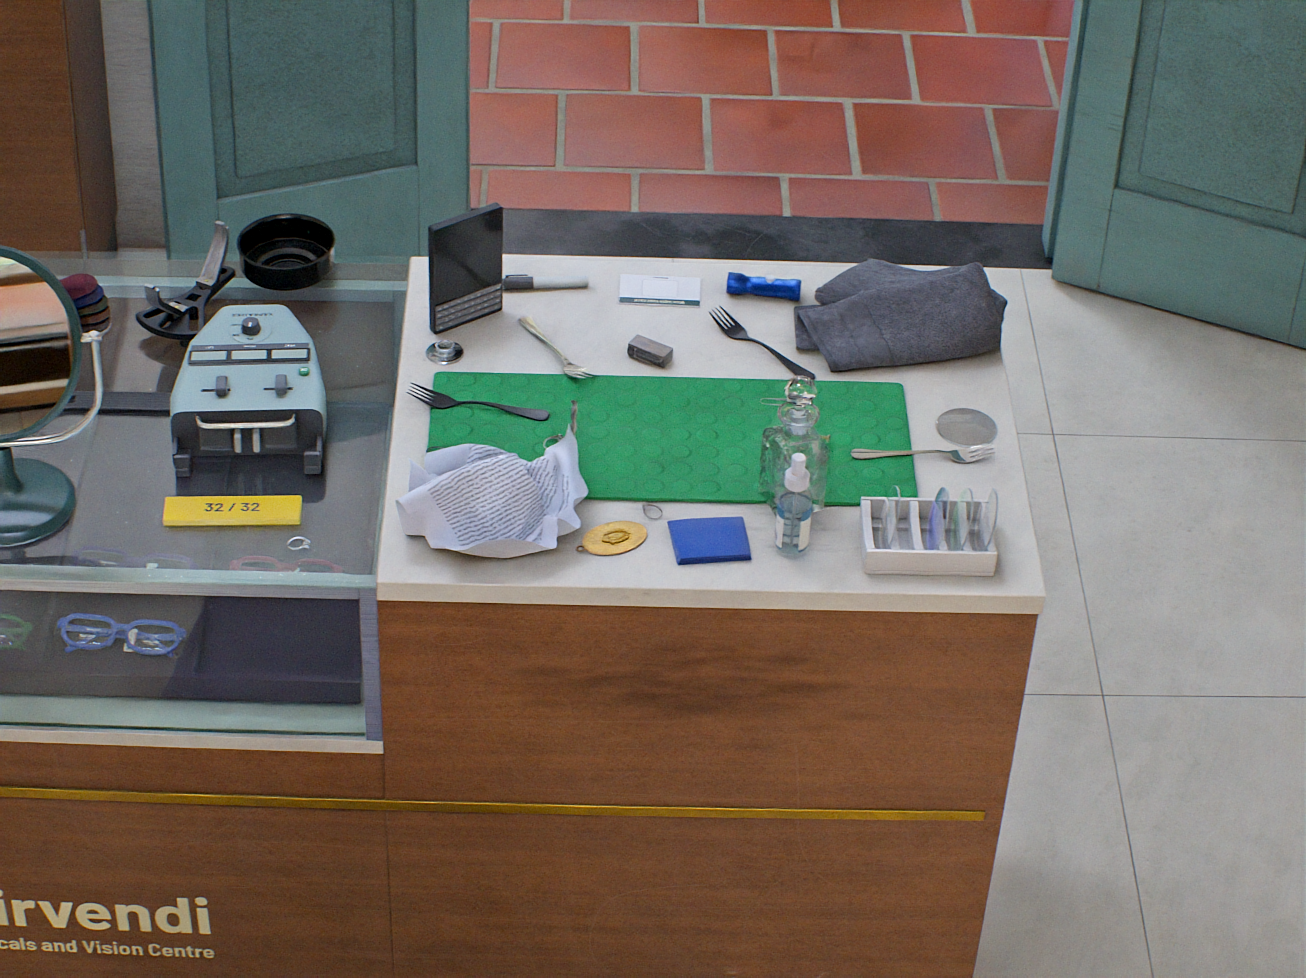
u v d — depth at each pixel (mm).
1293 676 3906
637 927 2968
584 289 3030
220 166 4326
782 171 4890
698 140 4959
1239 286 4504
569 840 2878
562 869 2907
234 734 2782
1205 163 4395
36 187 4206
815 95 5101
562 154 4909
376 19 4256
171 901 2940
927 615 2679
